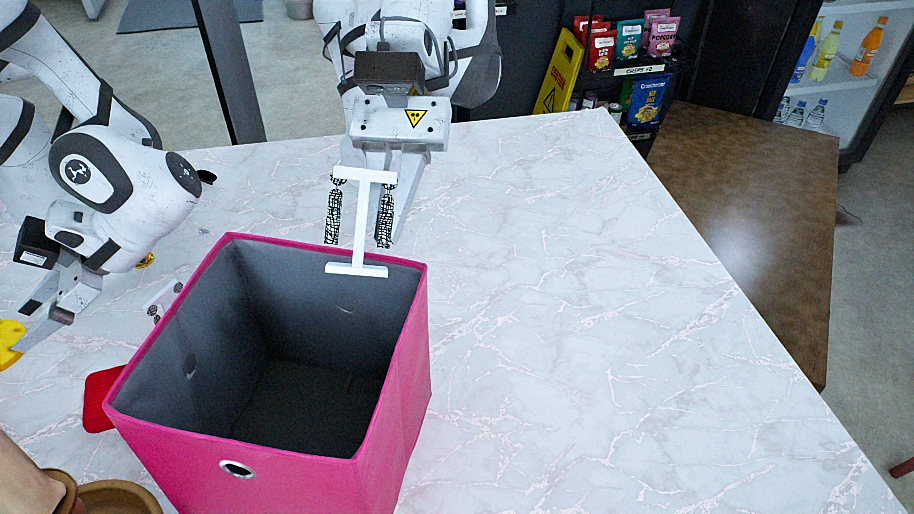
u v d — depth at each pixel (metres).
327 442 0.868
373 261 0.769
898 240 2.470
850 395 1.930
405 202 0.658
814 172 2.051
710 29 2.607
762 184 2.000
